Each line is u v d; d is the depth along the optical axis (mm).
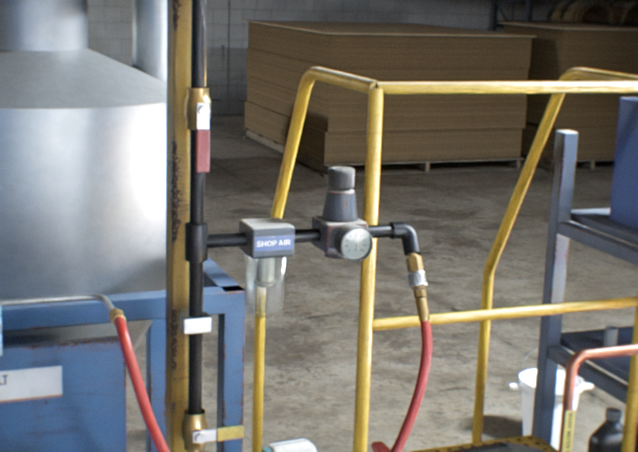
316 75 2191
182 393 1707
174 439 1720
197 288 1619
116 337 1694
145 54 2031
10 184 1755
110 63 1963
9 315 1760
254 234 1607
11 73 1824
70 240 1801
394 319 2064
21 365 1641
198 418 1659
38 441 1676
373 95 1943
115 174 1821
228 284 1935
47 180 1766
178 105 1606
